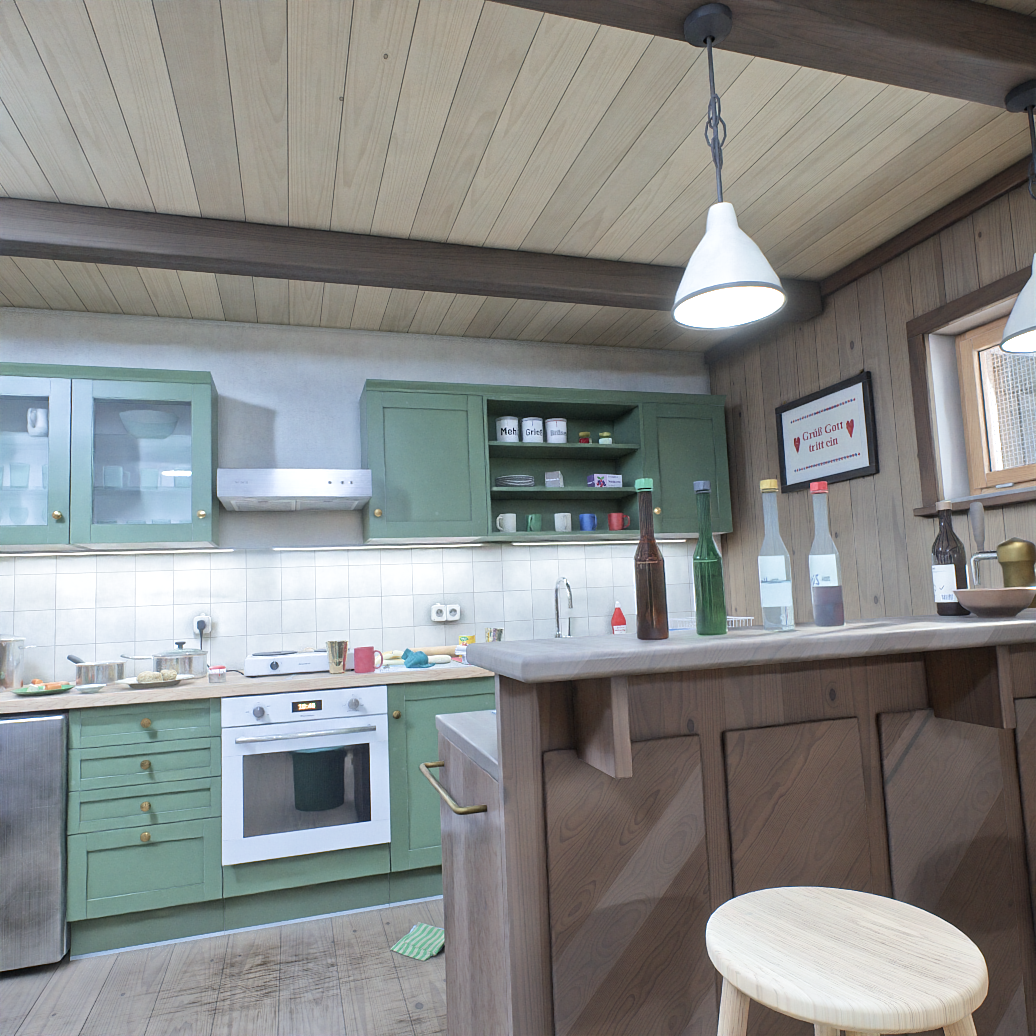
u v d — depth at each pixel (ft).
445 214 8.313
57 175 7.259
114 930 8.474
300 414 11.335
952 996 2.612
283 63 5.886
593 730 4.005
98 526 9.386
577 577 12.397
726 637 4.090
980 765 5.089
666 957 4.267
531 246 9.167
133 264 8.215
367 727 9.013
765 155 7.434
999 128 7.151
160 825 8.533
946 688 4.923
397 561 11.525
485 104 6.481
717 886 4.451
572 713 4.287
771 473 11.902
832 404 10.490
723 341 12.992
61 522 9.266
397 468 10.633
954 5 5.450
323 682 9.103
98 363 10.563
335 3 5.318
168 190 7.601
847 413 10.211
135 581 10.398
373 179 7.561
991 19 5.553
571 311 11.346
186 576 10.601
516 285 9.212
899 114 6.869
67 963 8.247
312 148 7.002
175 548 10.132
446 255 8.937
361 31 5.590
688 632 4.687
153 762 8.600
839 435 10.365
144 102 6.269
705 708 4.547
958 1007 2.602
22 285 9.644
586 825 4.203
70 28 5.442
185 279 9.673
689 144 7.195
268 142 6.883
